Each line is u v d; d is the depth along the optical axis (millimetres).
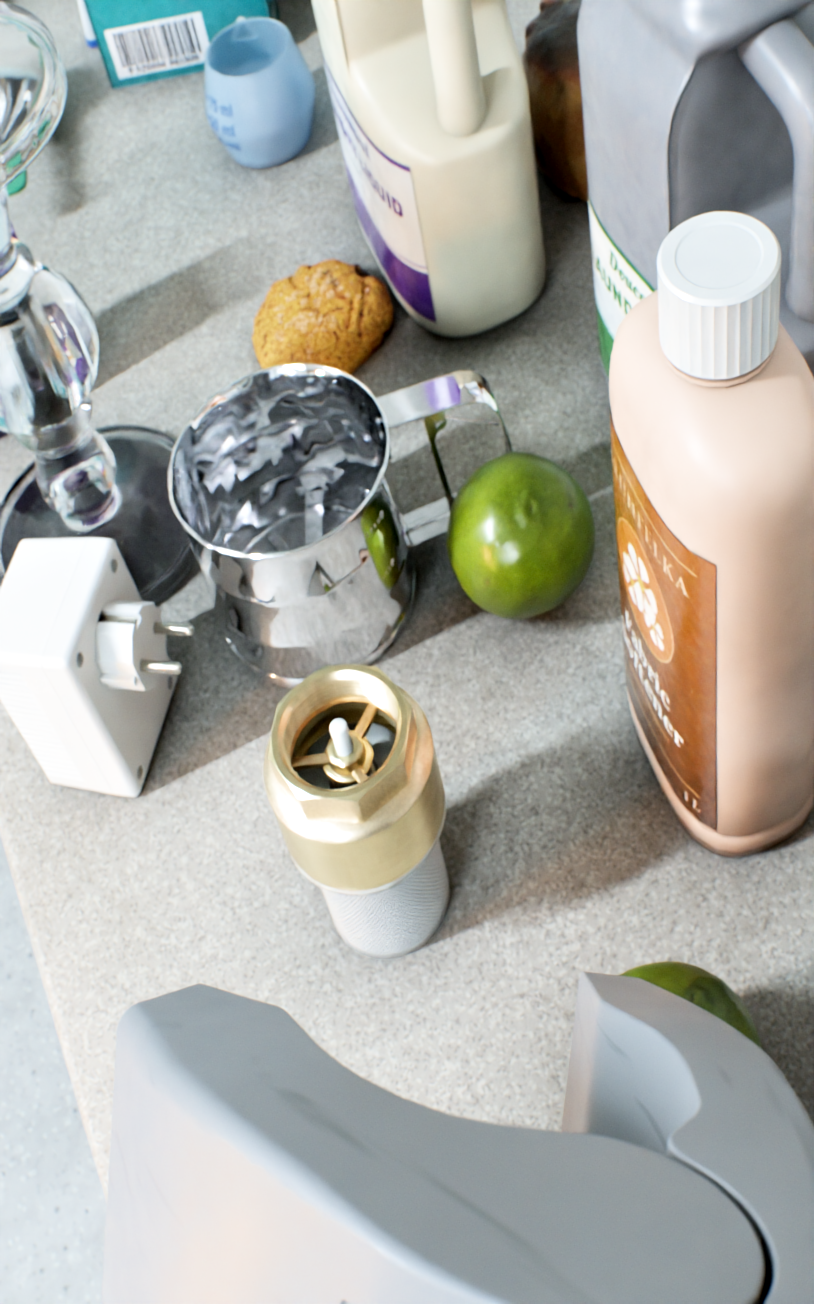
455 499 729
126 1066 252
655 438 527
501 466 714
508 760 714
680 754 634
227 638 771
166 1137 227
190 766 743
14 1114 1656
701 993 562
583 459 805
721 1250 195
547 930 664
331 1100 218
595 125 697
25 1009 1723
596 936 658
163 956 690
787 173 678
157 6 1017
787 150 669
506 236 823
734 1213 203
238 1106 215
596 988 280
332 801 578
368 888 611
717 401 512
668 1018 263
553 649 743
